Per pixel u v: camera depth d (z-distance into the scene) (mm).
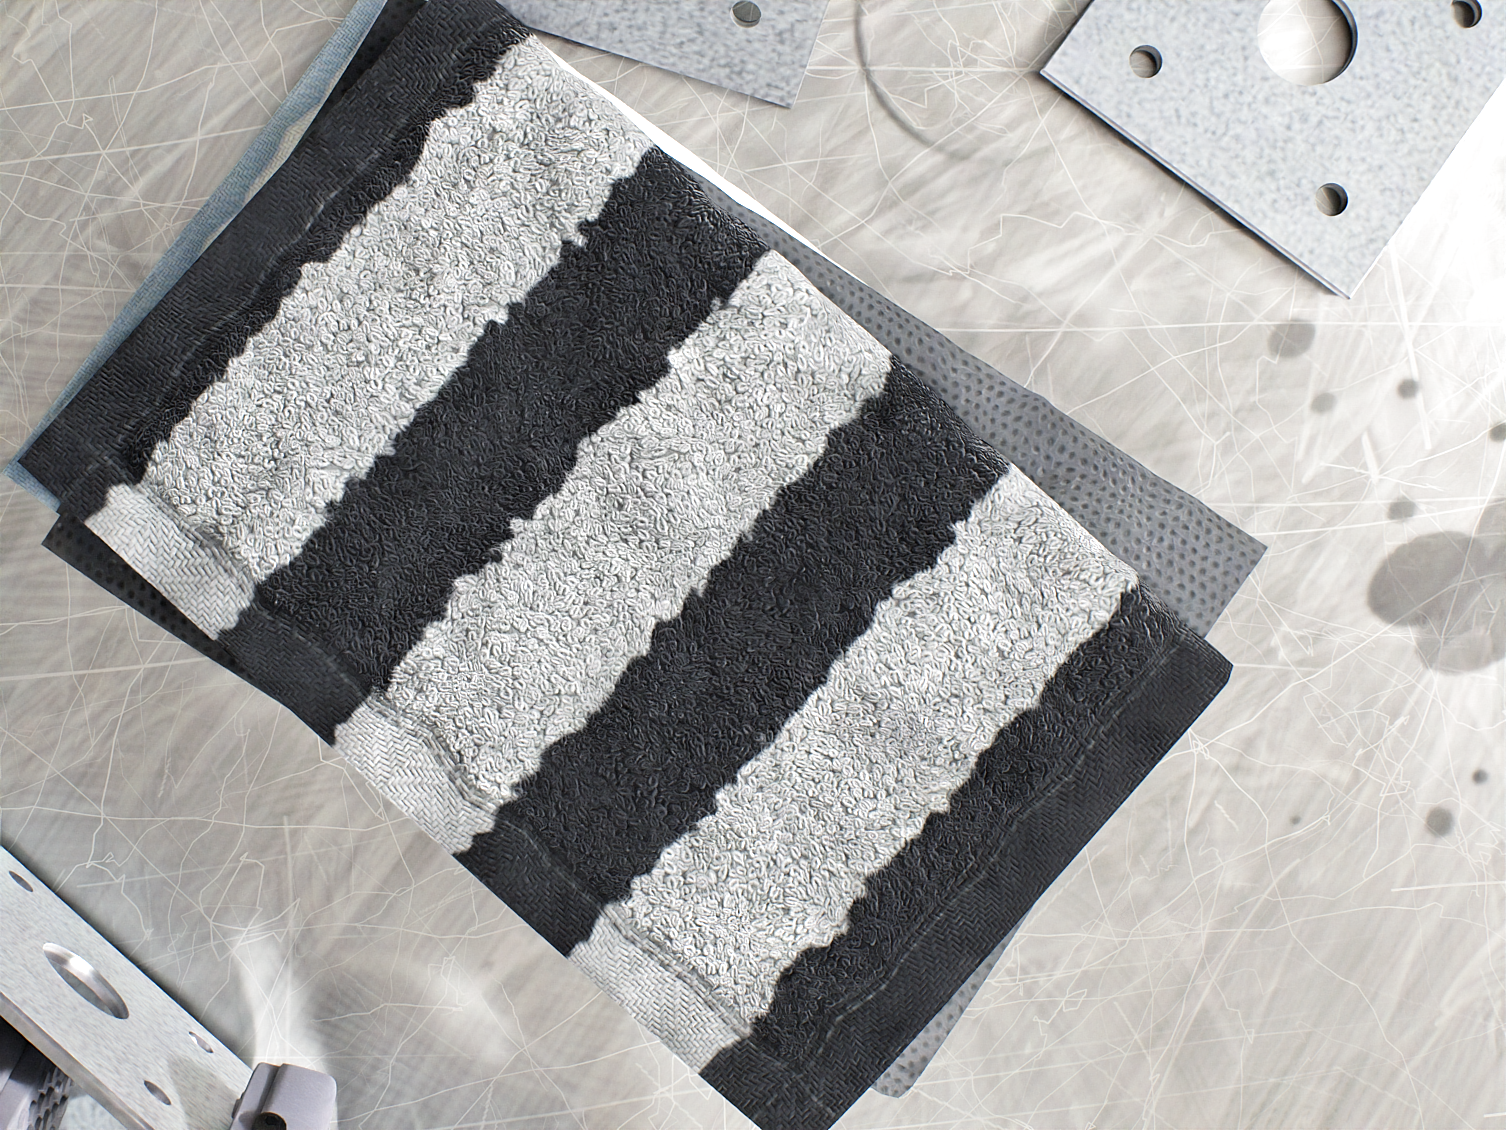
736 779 364
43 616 377
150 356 367
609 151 366
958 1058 375
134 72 380
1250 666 377
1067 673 365
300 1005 375
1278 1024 375
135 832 376
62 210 380
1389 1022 375
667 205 366
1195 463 378
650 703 365
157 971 375
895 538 366
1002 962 376
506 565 365
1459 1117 375
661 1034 365
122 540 366
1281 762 377
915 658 365
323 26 381
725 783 364
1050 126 380
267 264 367
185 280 367
